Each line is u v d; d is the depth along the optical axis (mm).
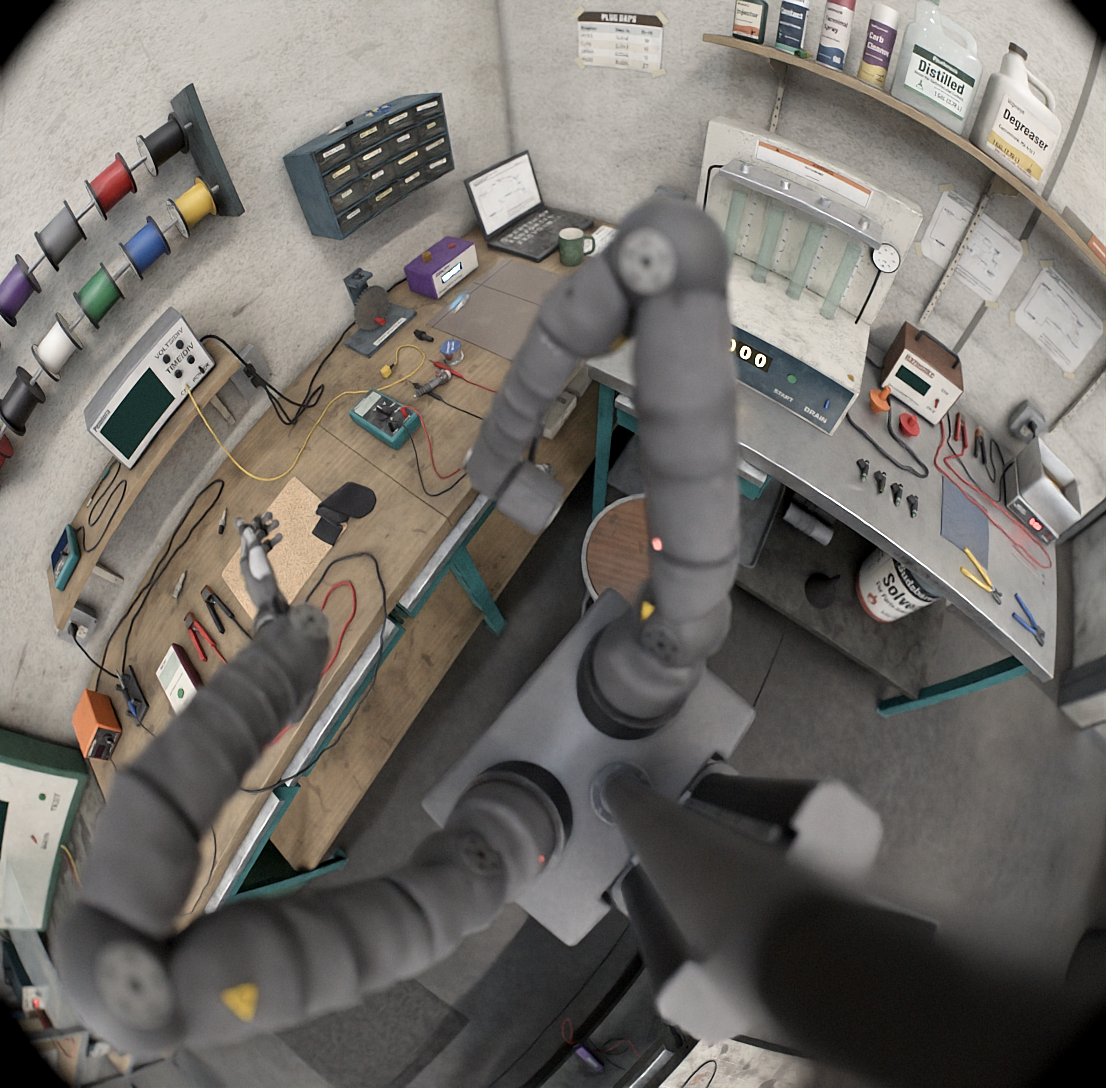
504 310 1136
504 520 1579
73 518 585
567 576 1771
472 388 1015
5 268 207
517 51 920
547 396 418
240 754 241
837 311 909
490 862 374
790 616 1406
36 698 517
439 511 877
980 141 364
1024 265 548
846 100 599
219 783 211
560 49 868
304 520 878
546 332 374
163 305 623
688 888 125
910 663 1276
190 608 797
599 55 840
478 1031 1000
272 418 1024
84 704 586
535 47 888
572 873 515
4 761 331
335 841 1329
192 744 205
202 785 195
